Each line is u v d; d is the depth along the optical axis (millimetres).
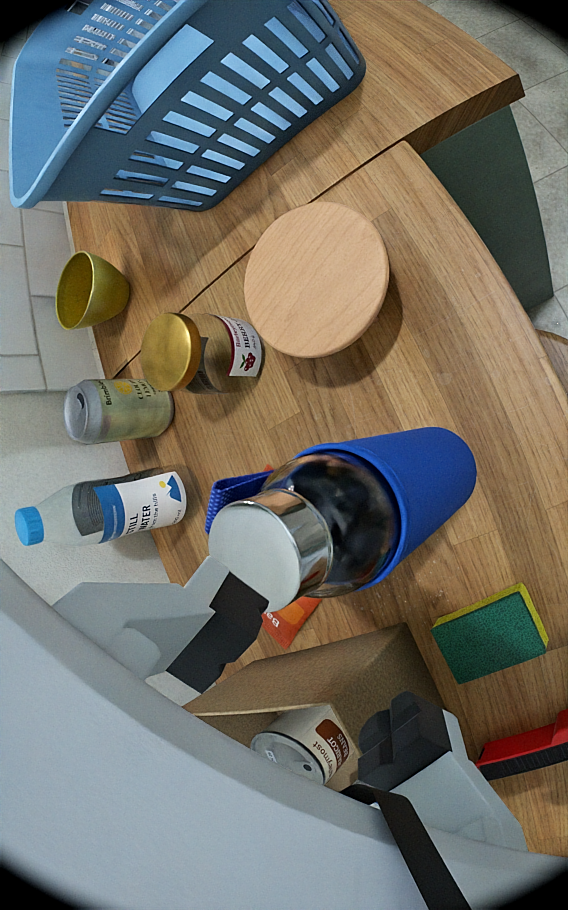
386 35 285
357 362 361
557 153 875
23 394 477
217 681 512
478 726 325
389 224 328
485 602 307
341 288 290
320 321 303
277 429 415
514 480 299
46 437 484
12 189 294
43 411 493
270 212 391
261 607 79
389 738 78
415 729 72
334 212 285
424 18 257
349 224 280
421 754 70
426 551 345
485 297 294
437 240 308
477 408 310
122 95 479
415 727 73
